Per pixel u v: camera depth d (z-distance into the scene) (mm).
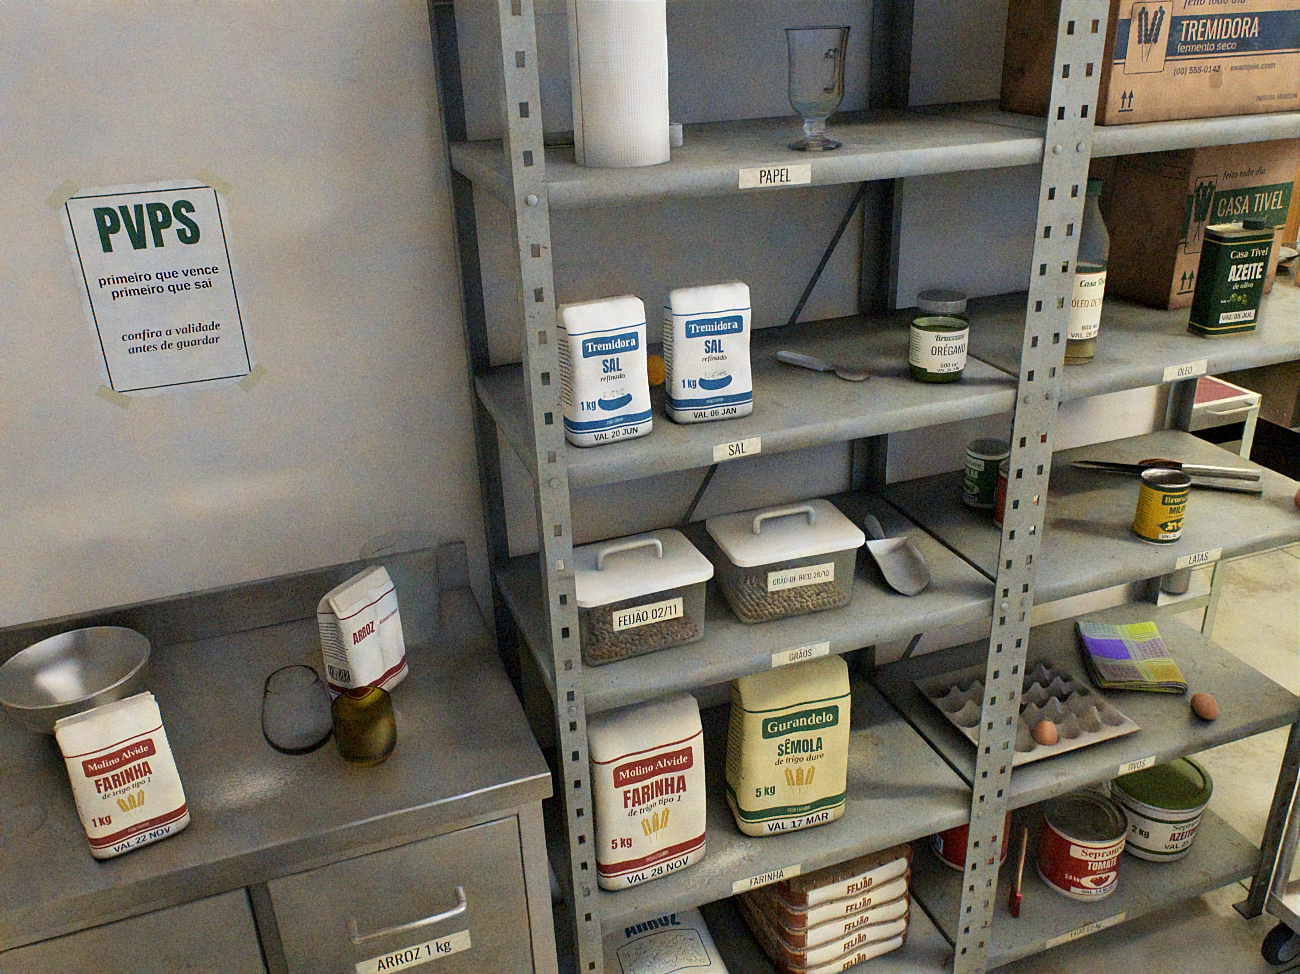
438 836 1397
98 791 1249
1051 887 2175
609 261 1738
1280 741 2797
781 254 1837
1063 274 1481
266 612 1745
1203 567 3621
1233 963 2180
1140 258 1896
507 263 1684
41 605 1641
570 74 1288
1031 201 1966
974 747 1993
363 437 1711
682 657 1560
